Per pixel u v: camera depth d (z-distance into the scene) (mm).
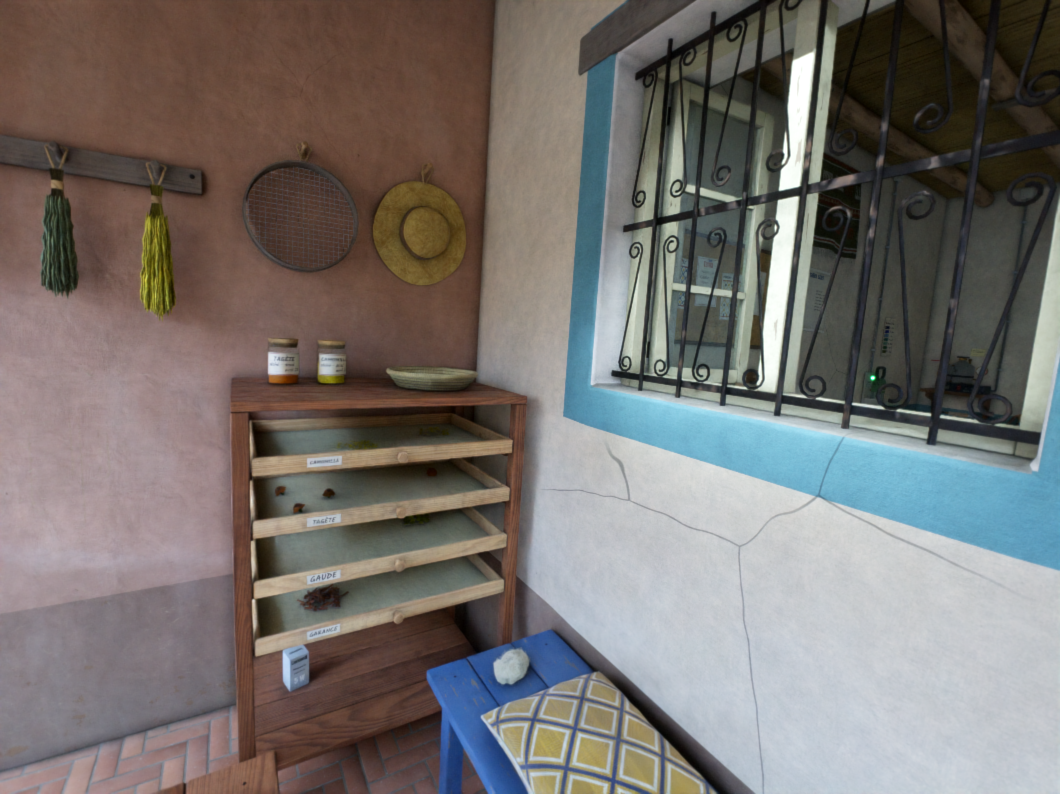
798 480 852
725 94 2564
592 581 1353
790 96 975
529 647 1404
